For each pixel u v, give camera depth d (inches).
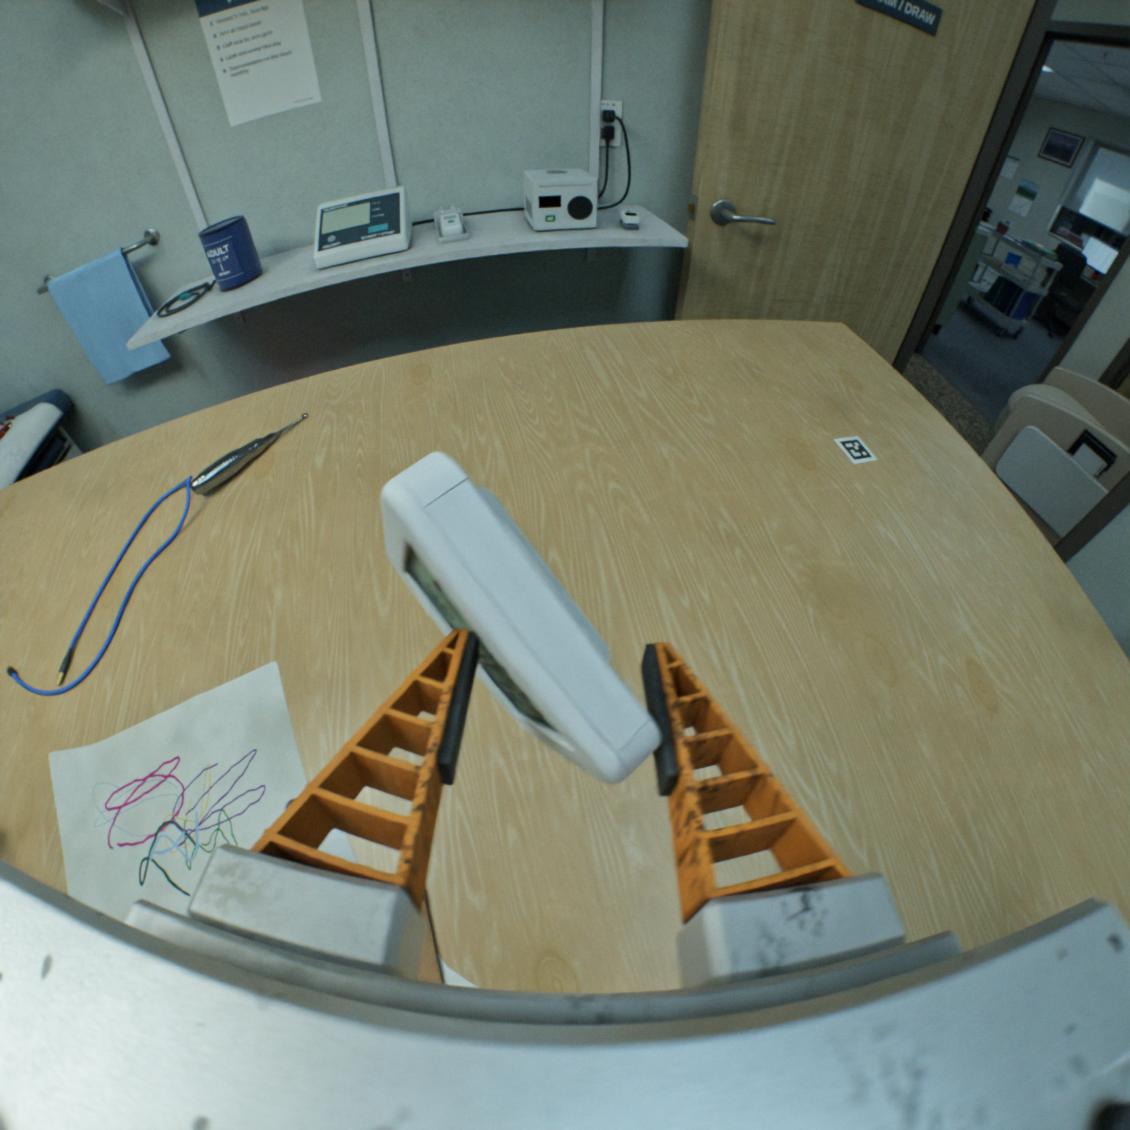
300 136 27.50
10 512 19.03
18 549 17.14
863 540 17.29
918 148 29.85
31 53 13.56
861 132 28.88
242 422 22.25
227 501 18.67
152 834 10.23
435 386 23.11
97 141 20.68
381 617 15.33
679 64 28.17
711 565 16.58
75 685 12.85
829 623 15.12
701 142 30.26
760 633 14.97
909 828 10.79
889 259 40.79
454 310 45.95
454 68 26.30
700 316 44.50
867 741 12.58
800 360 25.44
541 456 19.82
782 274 41.51
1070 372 51.94
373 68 24.47
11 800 9.80
